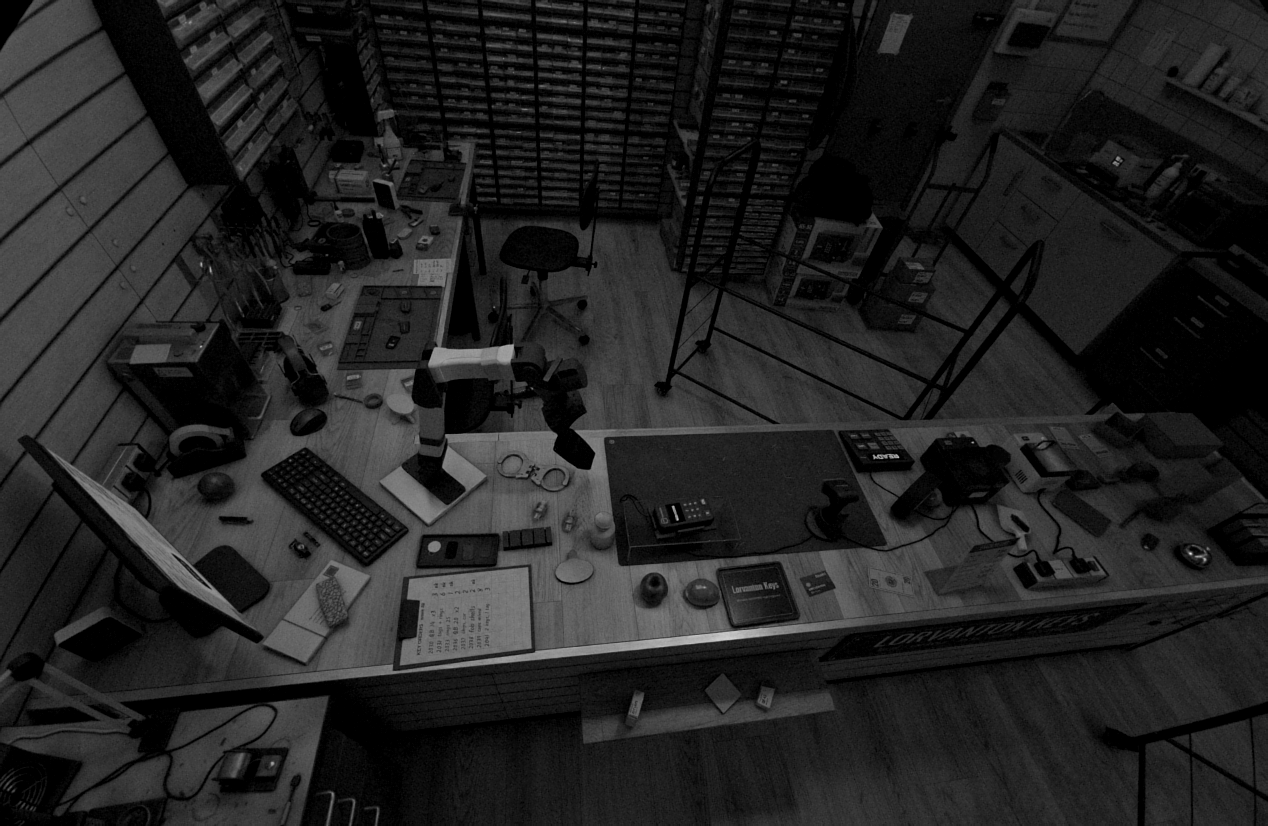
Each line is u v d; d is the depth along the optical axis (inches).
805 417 117.55
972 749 76.62
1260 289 103.83
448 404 82.03
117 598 46.29
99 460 48.36
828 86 116.68
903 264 131.97
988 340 72.02
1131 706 83.45
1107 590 58.90
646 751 71.72
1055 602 57.14
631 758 70.98
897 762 74.37
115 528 34.63
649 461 63.27
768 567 55.71
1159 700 84.60
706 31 126.98
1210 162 126.46
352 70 106.04
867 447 67.16
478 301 131.10
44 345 43.35
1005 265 159.13
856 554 58.24
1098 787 75.26
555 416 48.86
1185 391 114.95
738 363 126.93
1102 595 58.40
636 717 51.77
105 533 34.32
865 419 119.36
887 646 64.99
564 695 63.56
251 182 75.19
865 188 124.56
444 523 54.96
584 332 121.89
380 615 48.15
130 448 50.35
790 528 59.35
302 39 89.84
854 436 68.34
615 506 58.62
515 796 66.76
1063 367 141.35
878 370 131.41
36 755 34.42
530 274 141.08
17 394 40.94
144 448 53.76
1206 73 123.97
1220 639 93.06
